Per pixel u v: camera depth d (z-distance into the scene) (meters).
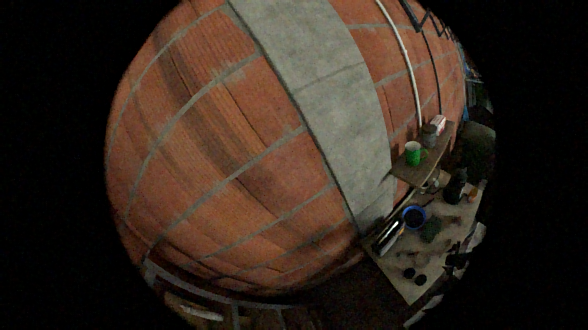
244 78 0.264
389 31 0.299
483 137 0.353
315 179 0.430
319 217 0.506
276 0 0.172
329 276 0.919
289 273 0.658
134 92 0.130
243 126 0.306
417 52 0.371
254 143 0.330
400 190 0.686
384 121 0.440
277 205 0.423
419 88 0.452
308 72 0.285
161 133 0.227
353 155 0.418
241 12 0.167
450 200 0.447
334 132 0.367
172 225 0.319
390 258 0.499
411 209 0.645
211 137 0.288
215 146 0.299
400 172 0.471
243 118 0.299
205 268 0.450
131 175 0.197
